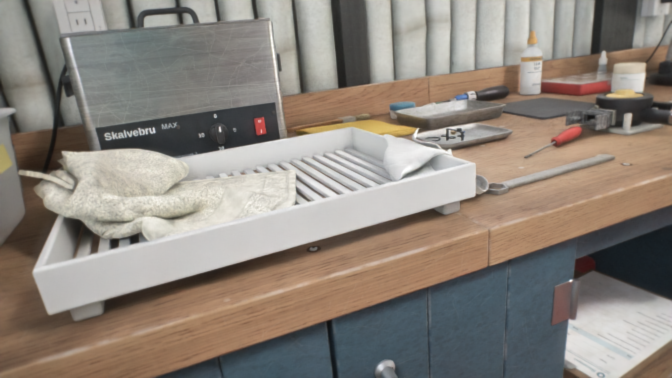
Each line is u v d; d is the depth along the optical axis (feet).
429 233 1.273
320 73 3.133
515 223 1.305
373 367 1.291
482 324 1.429
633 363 2.221
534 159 1.864
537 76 3.454
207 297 1.050
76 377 0.915
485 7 3.554
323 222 1.162
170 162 1.655
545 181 1.596
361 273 1.131
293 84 3.079
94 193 1.179
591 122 2.081
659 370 2.199
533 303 1.503
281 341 1.139
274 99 2.088
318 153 2.016
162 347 0.972
